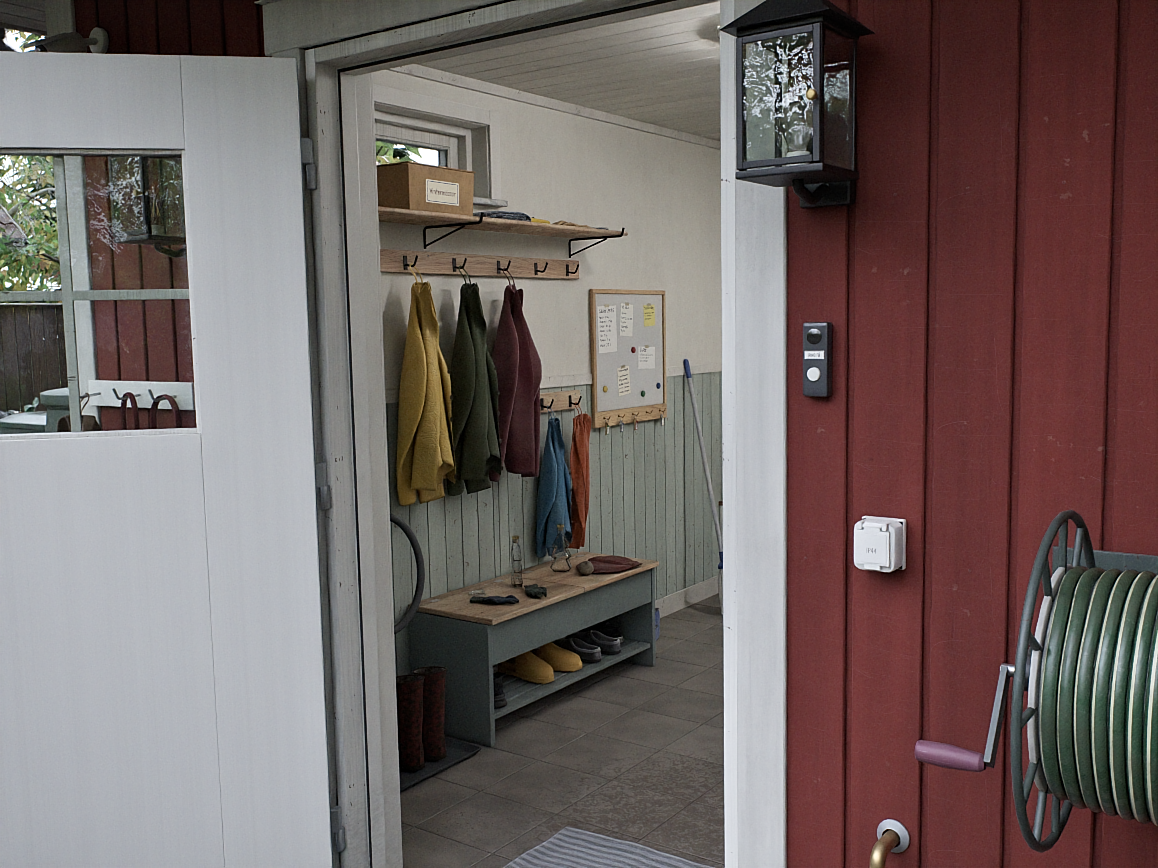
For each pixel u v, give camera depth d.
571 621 4.249
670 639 5.156
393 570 4.007
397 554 4.020
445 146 4.310
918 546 1.795
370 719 2.725
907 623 1.819
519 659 4.301
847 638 1.894
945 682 1.792
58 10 3.050
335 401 2.603
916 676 1.818
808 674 1.932
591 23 2.176
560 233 4.503
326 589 2.653
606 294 5.006
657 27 3.534
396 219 3.760
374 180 2.706
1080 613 1.320
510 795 3.480
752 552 1.961
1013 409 1.698
